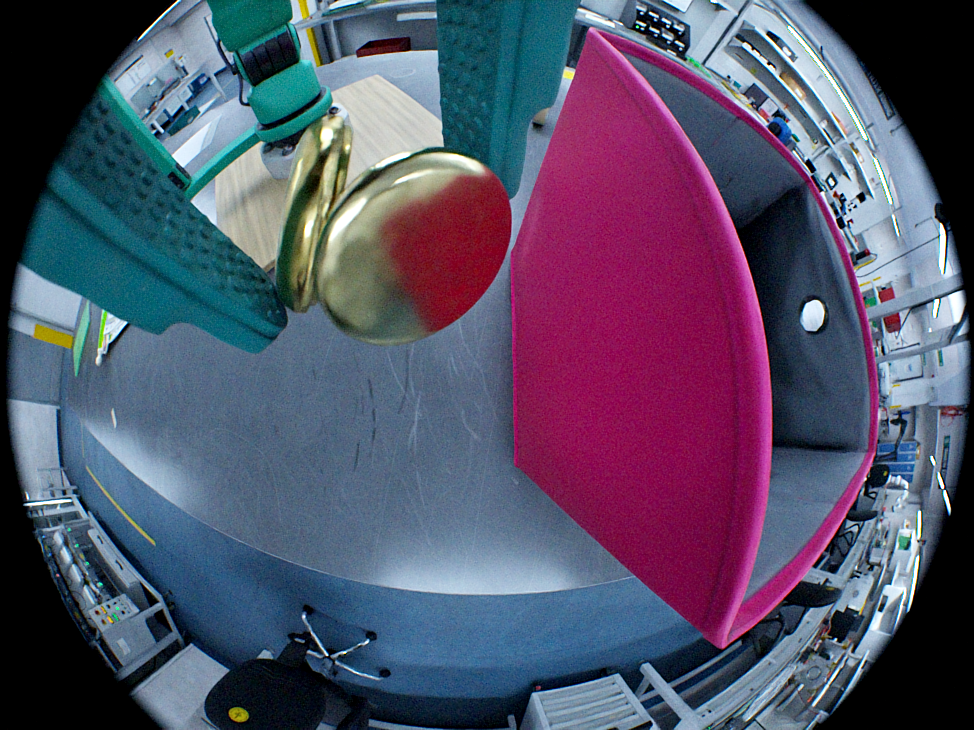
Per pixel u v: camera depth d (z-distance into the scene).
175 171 0.156
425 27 1.136
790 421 0.167
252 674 0.312
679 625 1.069
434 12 0.741
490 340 0.321
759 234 0.187
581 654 1.003
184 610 0.650
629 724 0.456
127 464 0.207
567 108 0.117
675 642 1.044
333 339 0.302
